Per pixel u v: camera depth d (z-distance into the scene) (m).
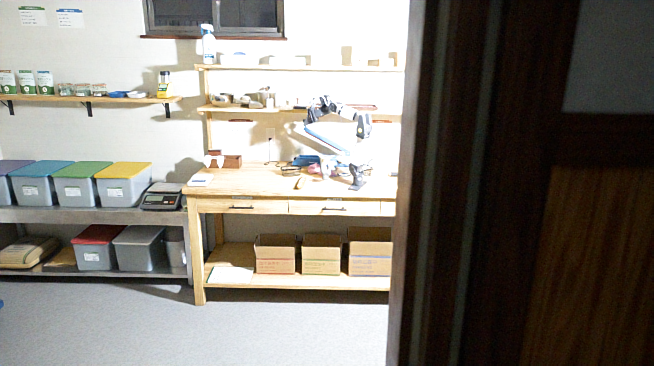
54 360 2.564
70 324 2.881
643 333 0.704
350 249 3.083
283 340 2.752
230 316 2.980
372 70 3.270
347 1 3.134
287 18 3.173
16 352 2.626
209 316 2.977
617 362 0.720
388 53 3.233
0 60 3.292
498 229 0.645
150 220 3.153
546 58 0.574
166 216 3.115
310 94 3.329
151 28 3.253
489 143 0.620
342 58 3.249
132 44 3.243
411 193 0.671
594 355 0.717
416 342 0.758
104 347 2.673
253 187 2.848
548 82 0.583
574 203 0.642
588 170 0.627
